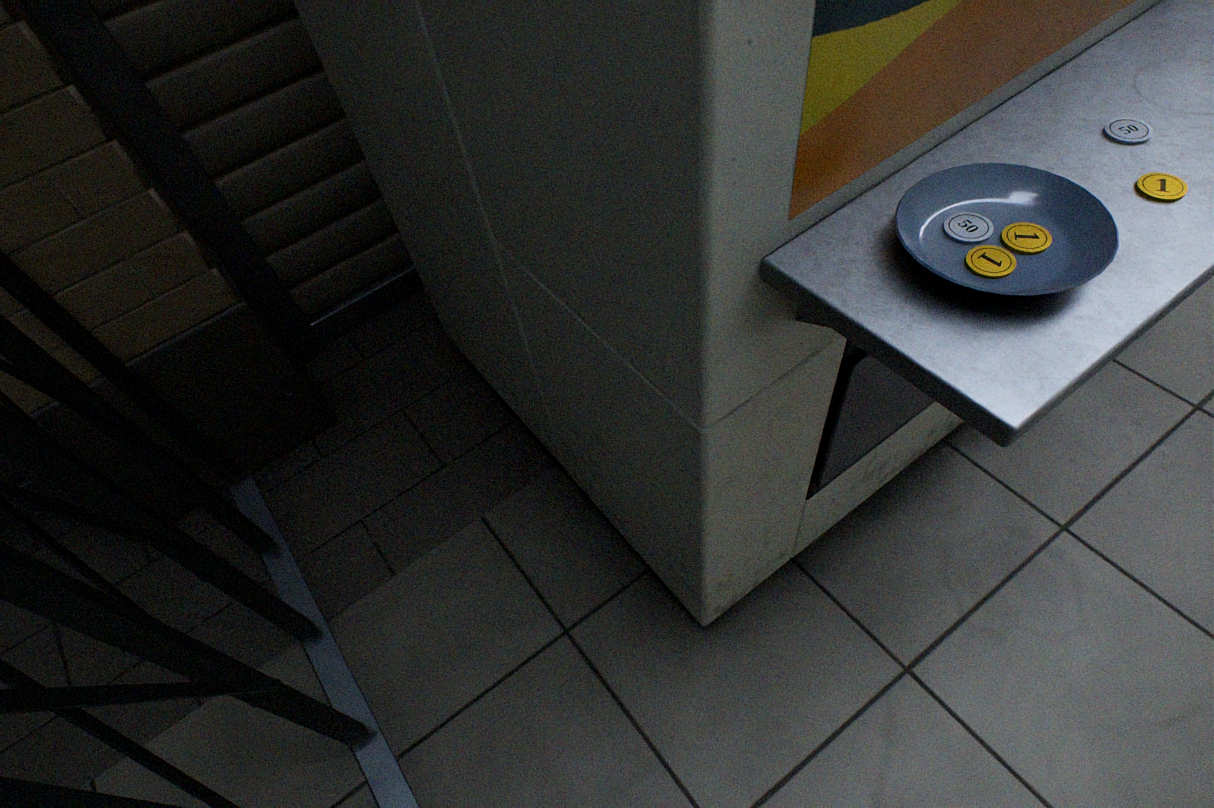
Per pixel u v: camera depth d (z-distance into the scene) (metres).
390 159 0.806
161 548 0.695
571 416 0.796
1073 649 0.839
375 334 1.315
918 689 0.836
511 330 0.797
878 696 0.840
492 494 1.076
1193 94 0.419
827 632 0.889
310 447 1.179
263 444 1.134
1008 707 0.812
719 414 0.490
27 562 0.432
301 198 1.119
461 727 0.883
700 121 0.299
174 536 0.695
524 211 0.539
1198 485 0.934
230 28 0.915
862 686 0.847
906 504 0.975
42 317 0.806
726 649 0.894
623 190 0.390
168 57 0.896
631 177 0.374
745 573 0.808
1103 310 0.336
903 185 0.407
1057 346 0.328
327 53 0.765
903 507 0.973
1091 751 0.776
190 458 1.067
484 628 0.954
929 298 0.355
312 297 1.244
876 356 0.355
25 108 0.692
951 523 0.950
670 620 0.926
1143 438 0.984
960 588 0.898
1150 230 0.362
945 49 0.365
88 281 0.828
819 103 0.332
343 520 1.086
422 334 1.298
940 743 0.801
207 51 0.922
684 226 0.358
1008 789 0.766
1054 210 0.369
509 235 0.604
